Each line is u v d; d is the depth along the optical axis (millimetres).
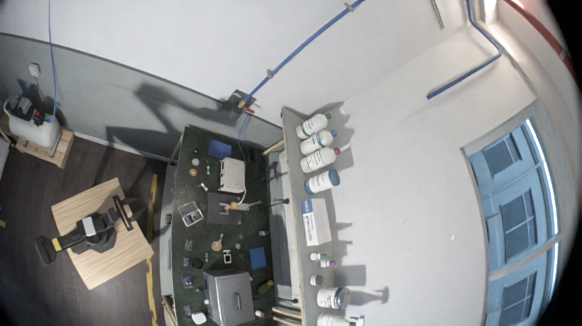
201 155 1152
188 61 741
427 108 661
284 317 954
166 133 1253
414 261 543
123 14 420
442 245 468
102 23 404
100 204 626
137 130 1161
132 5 403
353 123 1009
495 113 352
